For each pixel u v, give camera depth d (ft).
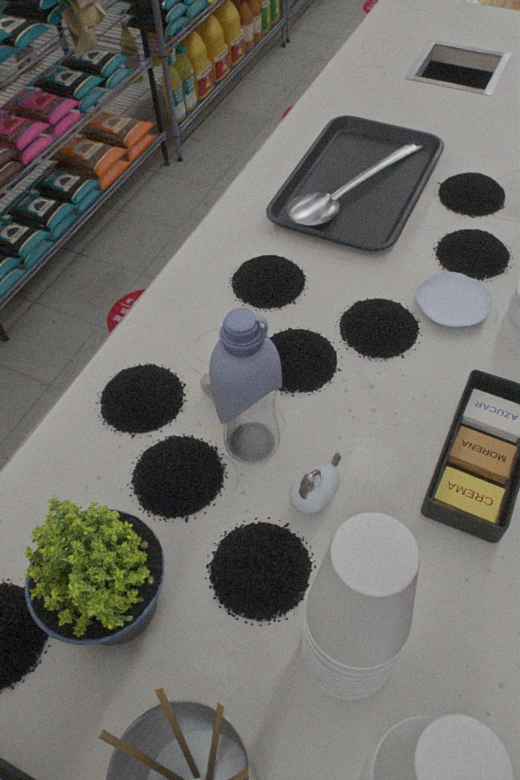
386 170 3.581
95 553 1.728
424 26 4.588
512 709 1.966
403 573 1.372
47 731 1.970
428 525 2.331
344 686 1.871
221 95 10.914
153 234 8.830
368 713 1.972
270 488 2.440
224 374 2.058
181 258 3.219
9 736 1.965
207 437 2.585
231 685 2.030
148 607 1.861
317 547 2.295
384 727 1.948
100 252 8.645
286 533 2.302
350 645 1.570
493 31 4.512
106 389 2.718
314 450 2.533
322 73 4.245
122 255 8.596
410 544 1.410
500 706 1.972
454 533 2.310
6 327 7.883
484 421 2.508
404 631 1.597
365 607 1.395
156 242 8.730
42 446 2.584
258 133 10.203
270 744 1.930
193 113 9.647
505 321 2.872
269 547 2.214
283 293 2.994
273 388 2.137
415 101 4.008
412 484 2.431
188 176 9.589
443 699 1.989
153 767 1.668
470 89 4.059
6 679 2.045
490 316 2.924
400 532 1.428
